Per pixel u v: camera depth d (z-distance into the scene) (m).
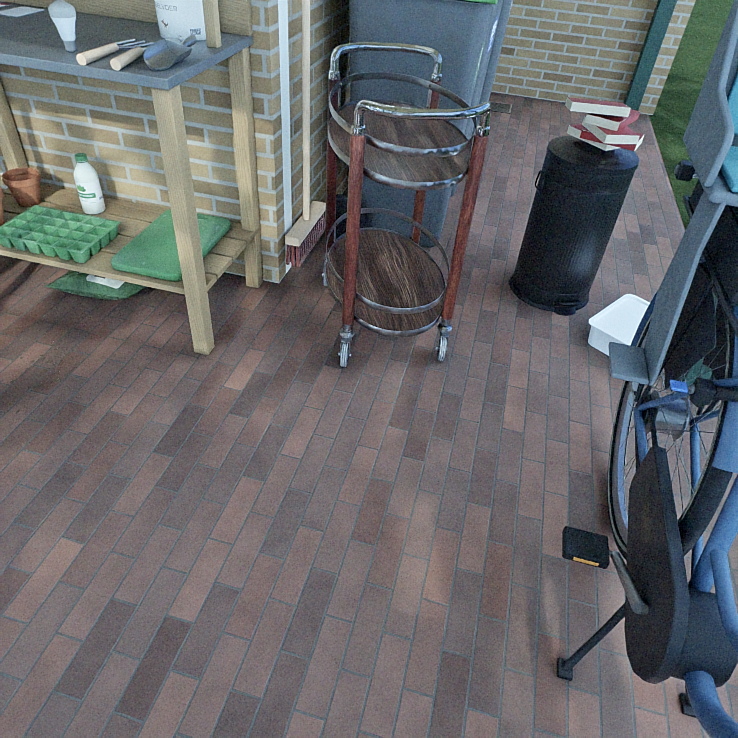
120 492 1.507
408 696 1.185
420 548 1.441
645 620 1.041
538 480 1.625
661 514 1.076
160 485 1.531
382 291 1.984
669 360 1.243
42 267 2.251
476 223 2.757
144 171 2.112
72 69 1.398
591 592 1.382
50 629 1.239
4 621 1.245
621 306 2.155
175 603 1.298
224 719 1.133
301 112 2.103
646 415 1.315
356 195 1.572
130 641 1.231
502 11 2.818
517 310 2.239
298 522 1.474
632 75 4.069
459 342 2.068
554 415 1.822
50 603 1.280
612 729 1.164
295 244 2.177
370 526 1.479
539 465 1.666
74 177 2.017
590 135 1.904
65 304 2.086
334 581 1.362
